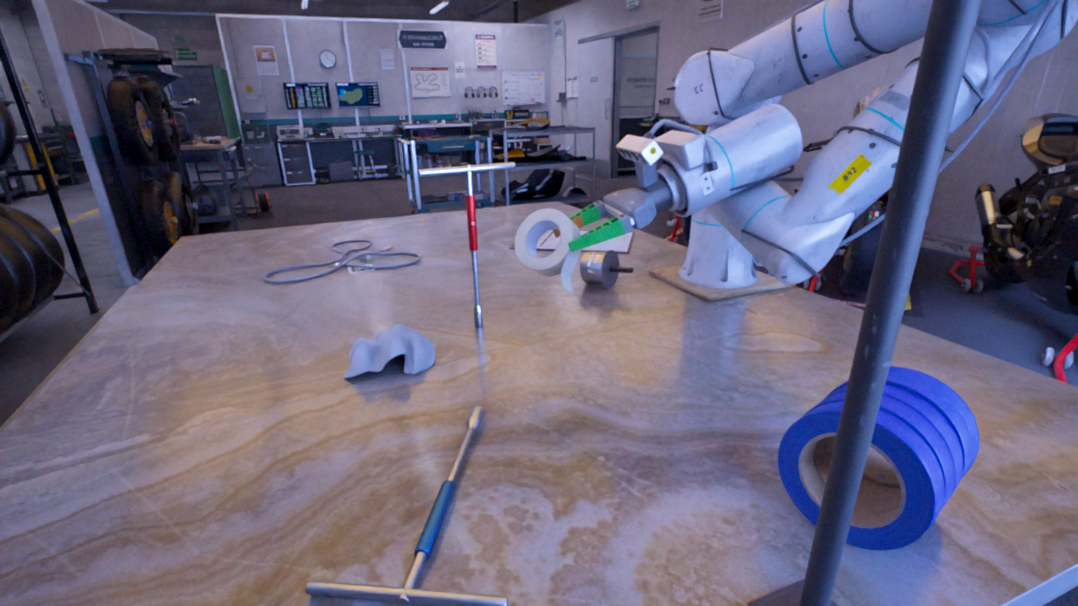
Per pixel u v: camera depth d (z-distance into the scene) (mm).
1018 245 3147
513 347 851
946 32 237
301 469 575
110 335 933
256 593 429
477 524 494
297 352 851
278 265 1328
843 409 319
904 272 276
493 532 484
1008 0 632
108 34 4508
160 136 4454
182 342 898
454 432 633
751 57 860
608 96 8656
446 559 457
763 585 425
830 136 5234
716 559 450
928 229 4536
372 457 592
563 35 9859
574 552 461
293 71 8966
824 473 494
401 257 1373
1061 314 3140
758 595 417
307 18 8791
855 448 317
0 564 462
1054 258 2607
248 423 661
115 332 946
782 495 521
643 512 503
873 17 728
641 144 737
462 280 1182
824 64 801
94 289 3997
